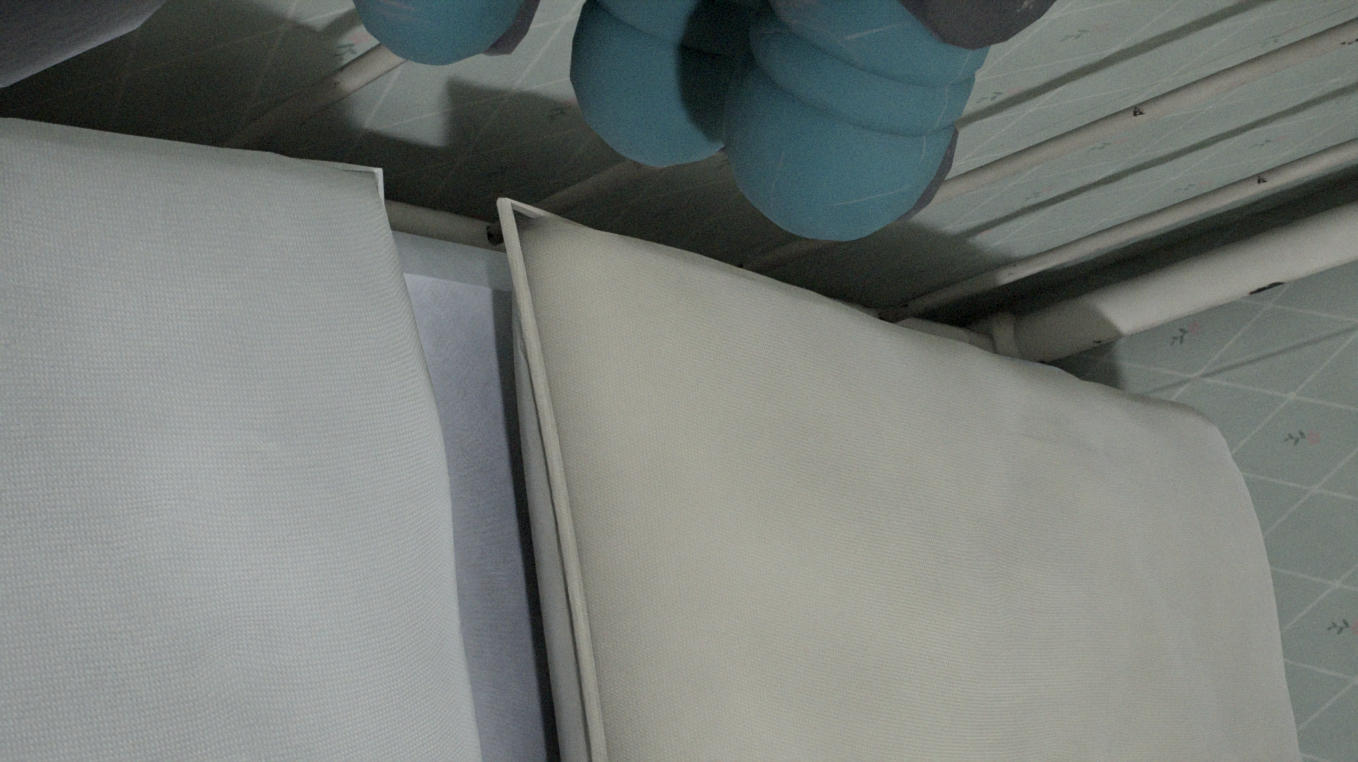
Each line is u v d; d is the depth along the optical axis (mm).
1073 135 819
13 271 379
